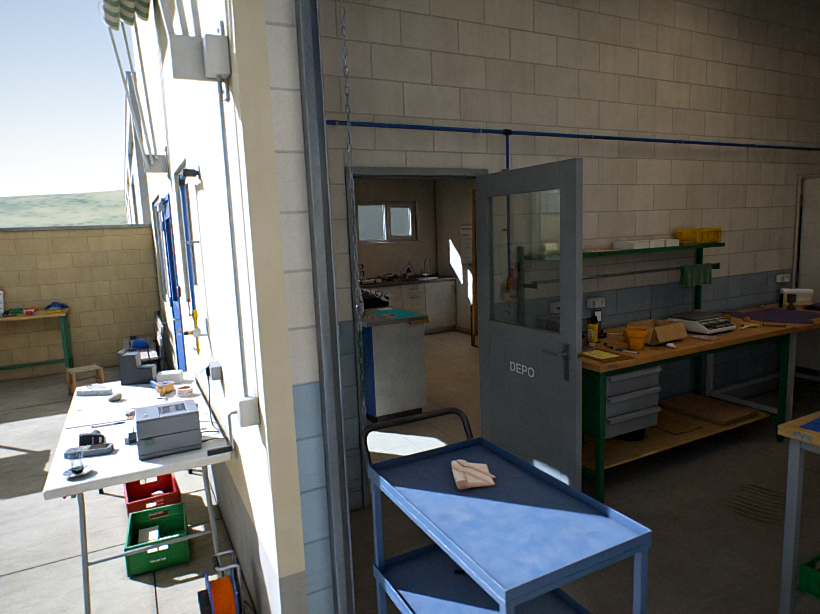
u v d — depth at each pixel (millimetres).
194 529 3296
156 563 2892
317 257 1872
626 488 3588
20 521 3474
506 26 3582
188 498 3691
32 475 4159
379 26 3184
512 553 1368
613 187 4173
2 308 6883
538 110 3772
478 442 2056
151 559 2880
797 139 5202
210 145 2371
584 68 3919
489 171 3641
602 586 2634
